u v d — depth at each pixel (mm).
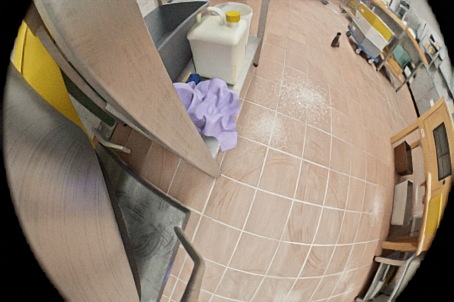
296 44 1024
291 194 570
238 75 525
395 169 507
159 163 639
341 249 395
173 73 513
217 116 398
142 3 703
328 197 543
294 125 711
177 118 119
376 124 700
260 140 682
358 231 414
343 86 842
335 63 955
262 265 432
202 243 487
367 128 690
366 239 365
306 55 966
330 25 1353
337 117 729
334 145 655
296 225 506
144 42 56
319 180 585
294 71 877
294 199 561
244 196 578
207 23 384
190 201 570
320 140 672
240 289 374
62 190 63
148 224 332
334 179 578
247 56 609
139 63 58
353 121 716
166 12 621
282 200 562
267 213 542
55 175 59
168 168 629
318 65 920
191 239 494
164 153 660
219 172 538
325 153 640
